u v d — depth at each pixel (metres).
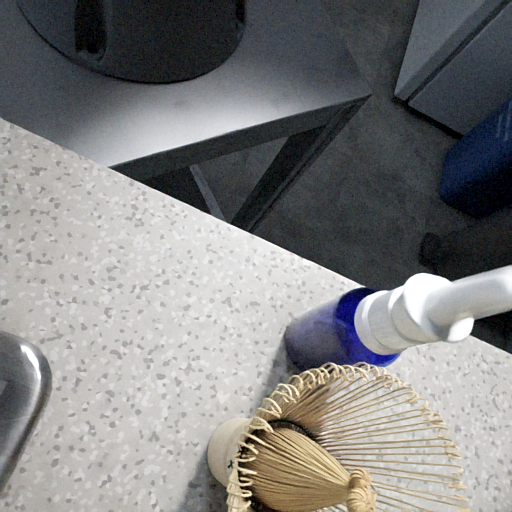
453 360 0.253
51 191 0.213
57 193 0.214
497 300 0.119
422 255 1.360
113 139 0.419
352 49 1.593
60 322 0.197
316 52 0.530
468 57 1.315
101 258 0.211
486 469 0.238
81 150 0.406
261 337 0.223
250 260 0.234
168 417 0.199
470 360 0.256
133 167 0.431
